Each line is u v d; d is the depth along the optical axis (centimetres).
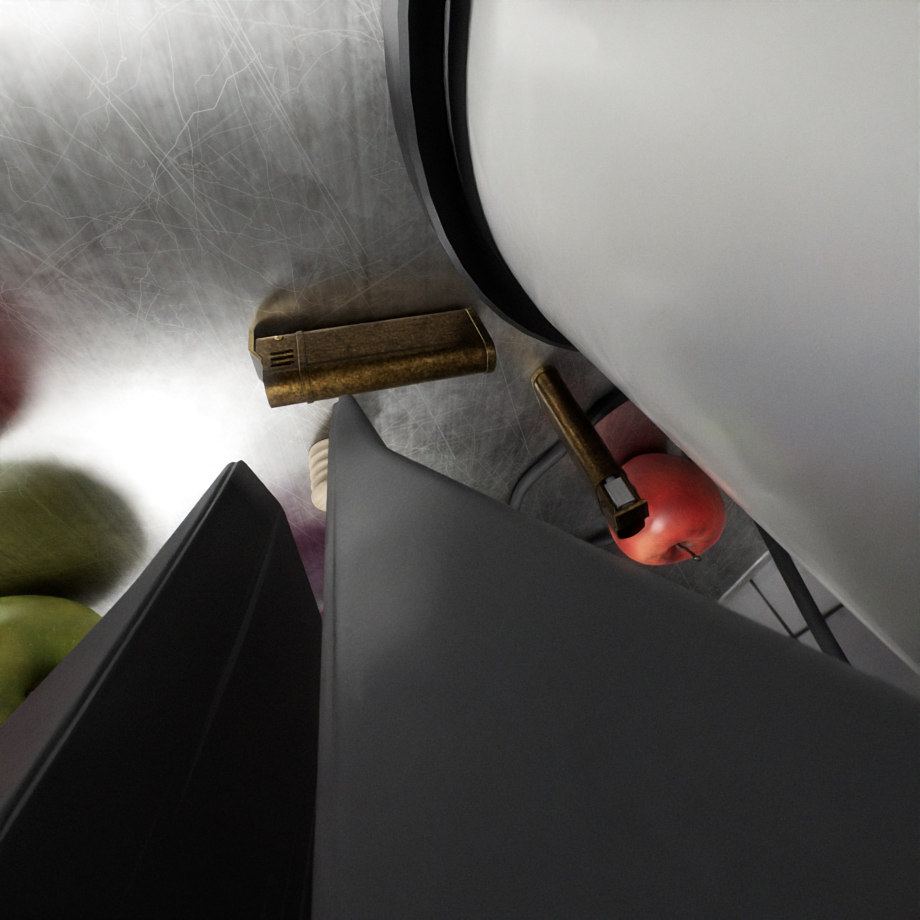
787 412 5.1
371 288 15.9
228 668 5.2
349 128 12.5
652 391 8.0
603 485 17.0
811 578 28.0
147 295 14.0
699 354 6.1
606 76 6.1
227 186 12.7
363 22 11.1
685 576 36.9
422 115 11.0
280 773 5.1
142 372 15.7
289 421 18.9
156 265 13.5
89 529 20.0
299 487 21.8
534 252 9.6
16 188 11.5
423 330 15.9
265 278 14.7
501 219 10.4
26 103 10.5
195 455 18.8
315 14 10.8
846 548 5.3
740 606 33.8
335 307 16.0
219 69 11.0
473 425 22.1
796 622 29.5
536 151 7.9
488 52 8.5
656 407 8.3
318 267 14.9
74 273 13.1
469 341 15.6
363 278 15.6
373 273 15.5
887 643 6.2
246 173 12.6
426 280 16.3
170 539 5.9
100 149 11.4
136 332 14.7
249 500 7.2
